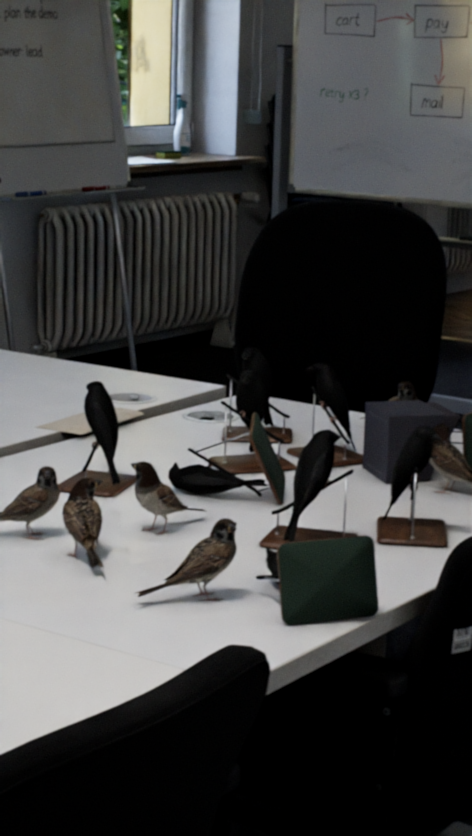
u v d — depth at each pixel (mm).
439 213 7870
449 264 9053
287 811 3024
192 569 1895
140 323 7013
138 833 1392
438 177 4833
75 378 3087
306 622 1844
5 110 5456
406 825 2024
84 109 5762
